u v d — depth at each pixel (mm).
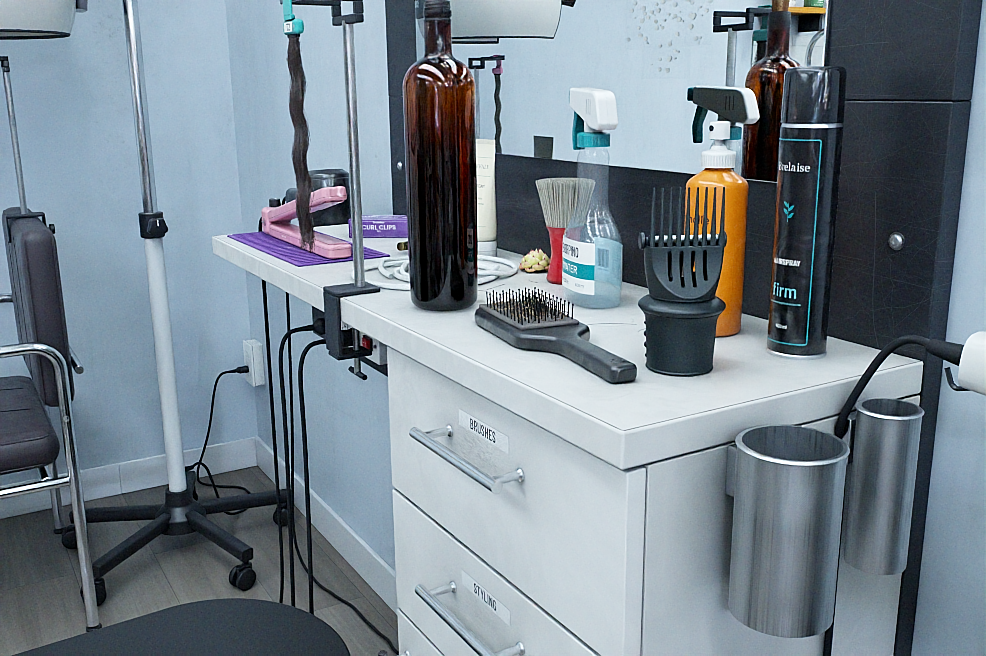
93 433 2633
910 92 815
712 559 753
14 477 2554
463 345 909
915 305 839
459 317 1018
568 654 797
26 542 2415
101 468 2652
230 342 2773
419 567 1045
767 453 734
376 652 1925
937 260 817
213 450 2802
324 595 2143
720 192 888
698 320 787
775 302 850
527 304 928
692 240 799
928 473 875
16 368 2501
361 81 1868
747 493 688
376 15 1770
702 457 724
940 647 898
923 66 802
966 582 864
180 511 2303
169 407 2257
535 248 1357
